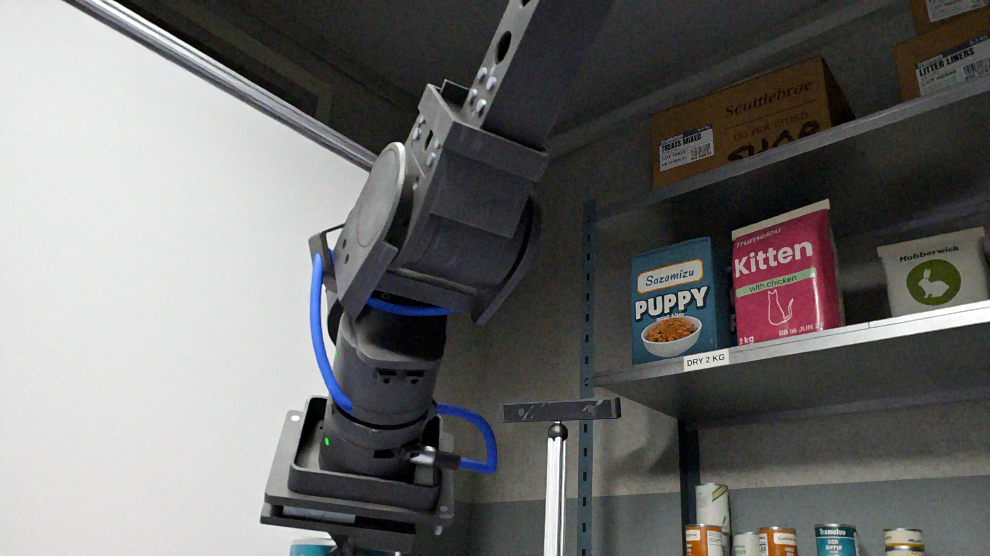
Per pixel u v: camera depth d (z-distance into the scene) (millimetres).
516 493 2274
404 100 2590
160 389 1013
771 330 1470
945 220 1681
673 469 1948
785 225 1551
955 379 1493
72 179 989
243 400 1100
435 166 333
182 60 1147
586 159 2559
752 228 1638
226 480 1053
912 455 1584
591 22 329
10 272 910
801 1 2120
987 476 1482
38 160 963
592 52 2367
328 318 434
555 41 329
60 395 920
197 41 2140
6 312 897
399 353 379
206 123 1158
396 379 385
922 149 1482
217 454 1052
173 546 979
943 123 1404
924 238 1605
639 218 1809
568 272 2437
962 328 1252
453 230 348
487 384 2516
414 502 428
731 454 1855
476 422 424
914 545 1427
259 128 1230
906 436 1604
